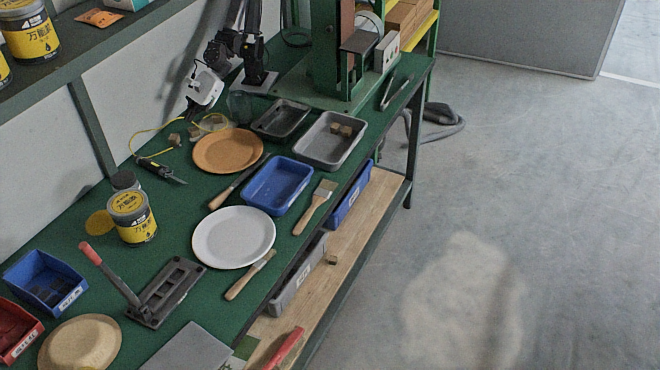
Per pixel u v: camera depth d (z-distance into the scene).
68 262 1.429
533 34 3.499
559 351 2.139
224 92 2.009
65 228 1.518
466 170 2.933
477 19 3.577
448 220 2.665
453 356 2.131
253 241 1.467
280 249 1.450
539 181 2.860
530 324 2.230
